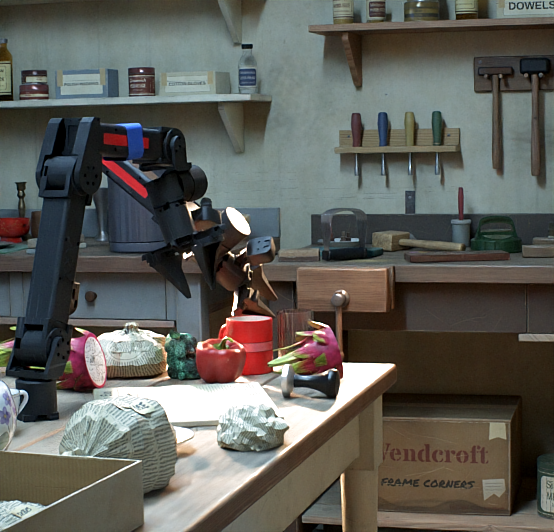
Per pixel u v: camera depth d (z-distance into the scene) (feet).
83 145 7.132
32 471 5.226
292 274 12.231
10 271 12.869
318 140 14.302
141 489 5.080
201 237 7.868
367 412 8.303
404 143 14.020
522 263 11.892
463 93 13.876
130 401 5.600
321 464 7.460
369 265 11.999
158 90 14.706
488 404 13.128
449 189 13.995
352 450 8.137
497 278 11.767
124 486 4.951
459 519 12.422
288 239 14.474
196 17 14.530
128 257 12.548
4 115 15.195
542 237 13.260
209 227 8.180
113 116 14.863
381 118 13.907
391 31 13.658
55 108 15.030
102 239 14.463
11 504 4.722
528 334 11.902
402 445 12.636
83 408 5.532
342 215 14.229
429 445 12.580
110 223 12.917
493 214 13.829
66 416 7.106
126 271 12.564
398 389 14.305
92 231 14.959
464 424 12.491
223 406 7.143
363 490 8.371
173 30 14.607
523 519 12.365
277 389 7.766
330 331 7.911
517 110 13.751
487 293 11.963
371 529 8.417
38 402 6.959
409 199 14.092
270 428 6.264
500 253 12.181
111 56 14.812
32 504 4.762
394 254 12.983
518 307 11.904
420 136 13.972
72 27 14.901
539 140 13.568
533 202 13.787
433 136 13.809
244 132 14.500
